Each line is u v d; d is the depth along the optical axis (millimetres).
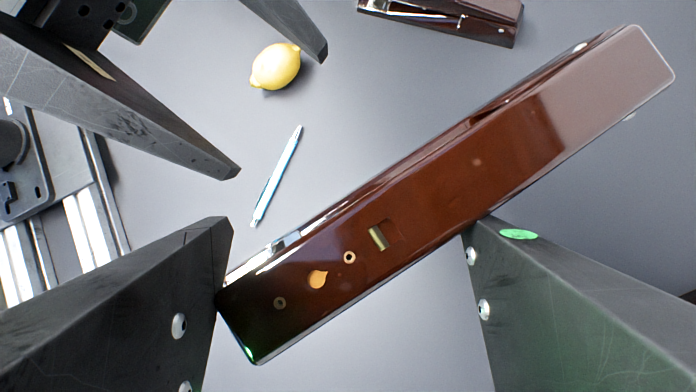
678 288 382
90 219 458
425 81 451
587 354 61
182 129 135
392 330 424
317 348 435
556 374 71
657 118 404
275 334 111
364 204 115
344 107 463
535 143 118
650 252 390
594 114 122
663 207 393
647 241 392
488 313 106
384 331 425
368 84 462
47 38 116
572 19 431
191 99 500
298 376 435
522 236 96
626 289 64
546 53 431
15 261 469
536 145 118
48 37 117
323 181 457
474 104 438
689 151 395
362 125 457
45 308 61
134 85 142
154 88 511
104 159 511
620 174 404
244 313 111
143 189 496
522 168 116
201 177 484
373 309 430
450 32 448
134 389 72
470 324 411
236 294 112
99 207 468
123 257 87
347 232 114
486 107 154
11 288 466
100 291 68
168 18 520
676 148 397
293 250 113
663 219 392
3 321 57
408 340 420
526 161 117
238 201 472
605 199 403
